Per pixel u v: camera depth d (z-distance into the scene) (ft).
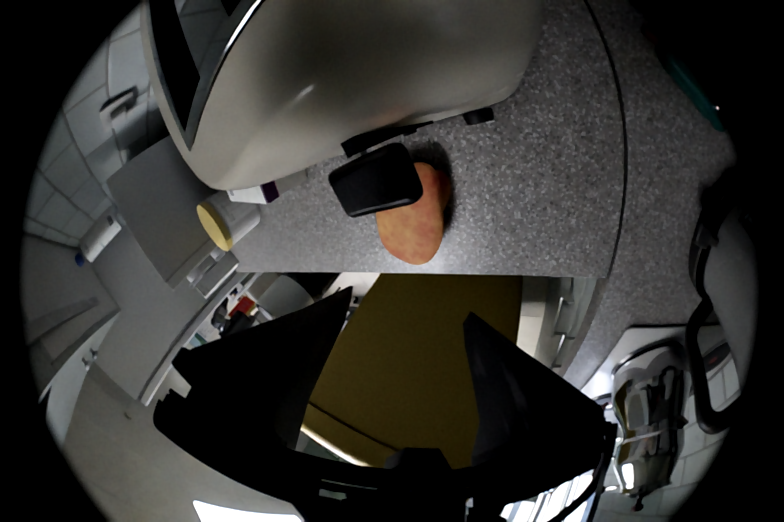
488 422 0.246
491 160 0.567
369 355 3.008
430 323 3.243
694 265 0.210
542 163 0.487
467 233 0.803
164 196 0.988
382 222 0.850
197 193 1.237
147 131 0.737
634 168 0.296
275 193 0.816
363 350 3.075
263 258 1.926
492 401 0.253
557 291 2.404
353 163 0.218
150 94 0.428
